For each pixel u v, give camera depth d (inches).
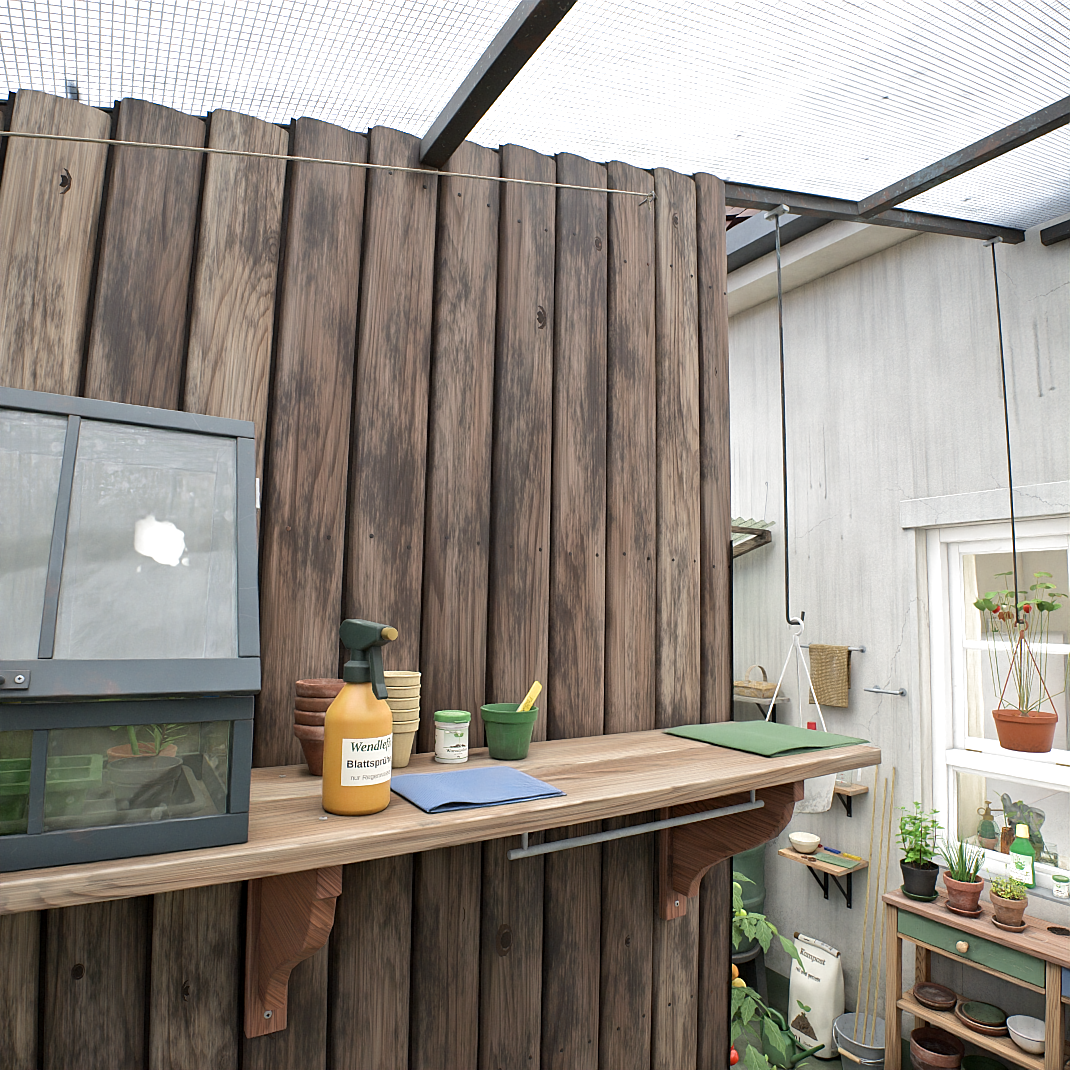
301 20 30.84
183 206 33.27
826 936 111.69
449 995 37.22
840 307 118.61
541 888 41.11
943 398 102.19
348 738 25.99
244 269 34.50
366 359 37.90
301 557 34.98
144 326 31.86
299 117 37.11
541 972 40.78
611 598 45.78
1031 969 77.19
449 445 39.98
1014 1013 86.73
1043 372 90.46
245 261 34.56
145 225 32.17
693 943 46.99
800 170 59.26
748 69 42.17
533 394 43.31
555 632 43.20
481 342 41.64
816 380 121.98
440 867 37.62
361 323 38.26
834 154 57.16
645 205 49.97
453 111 36.21
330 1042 34.36
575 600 43.83
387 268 38.75
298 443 35.37
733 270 128.91
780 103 47.09
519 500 42.18
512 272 43.37
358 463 37.29
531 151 44.78
